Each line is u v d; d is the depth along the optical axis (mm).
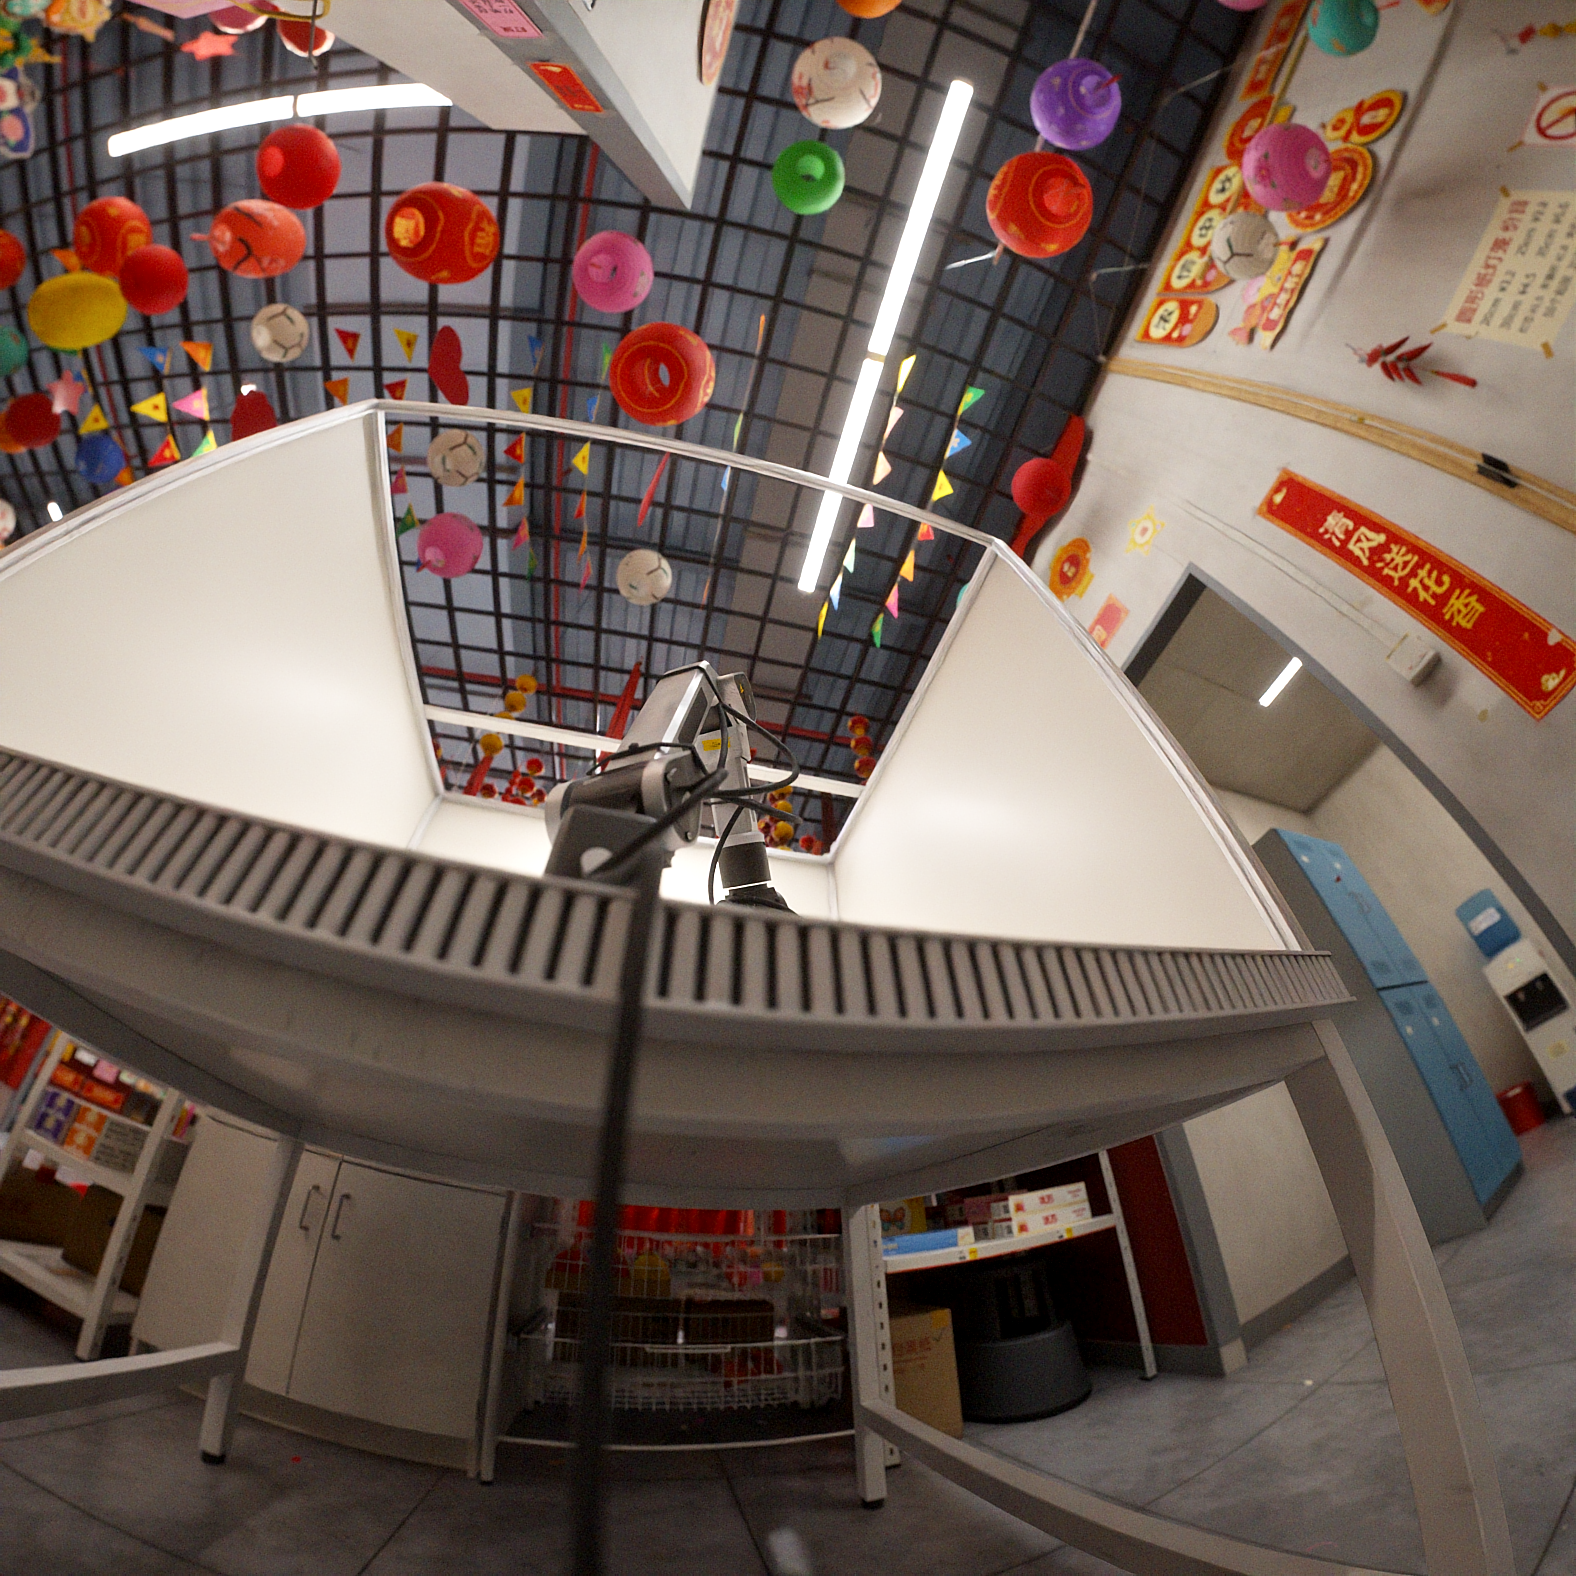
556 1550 384
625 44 371
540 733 1319
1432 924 2263
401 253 1035
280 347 1298
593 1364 67
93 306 835
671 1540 455
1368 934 1625
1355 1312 749
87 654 327
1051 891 716
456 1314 747
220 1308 543
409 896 156
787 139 1759
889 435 2973
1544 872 494
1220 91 916
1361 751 2897
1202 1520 324
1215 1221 1108
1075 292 1657
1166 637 1636
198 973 136
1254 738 2791
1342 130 587
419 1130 561
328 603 774
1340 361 855
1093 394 1956
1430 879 2327
